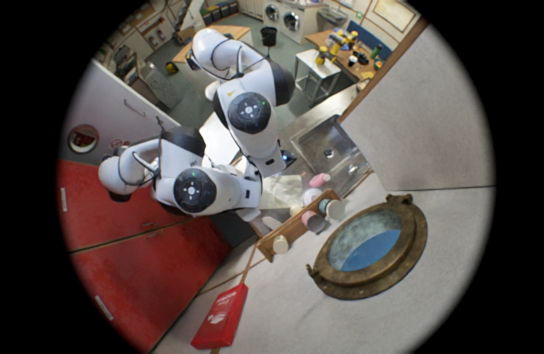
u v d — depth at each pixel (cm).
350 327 14.8
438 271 10.7
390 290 16.2
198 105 196.3
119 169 22.5
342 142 114.5
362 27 119.4
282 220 92.9
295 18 150.0
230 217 182.5
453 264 8.7
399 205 31.3
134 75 123.3
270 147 30.5
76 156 33.7
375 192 55.5
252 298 43.5
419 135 22.8
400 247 20.5
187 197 18.8
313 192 87.7
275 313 29.9
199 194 19.1
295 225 74.0
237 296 42.8
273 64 24.3
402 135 27.9
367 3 74.6
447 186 20.0
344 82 199.5
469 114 8.0
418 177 29.3
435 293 8.3
